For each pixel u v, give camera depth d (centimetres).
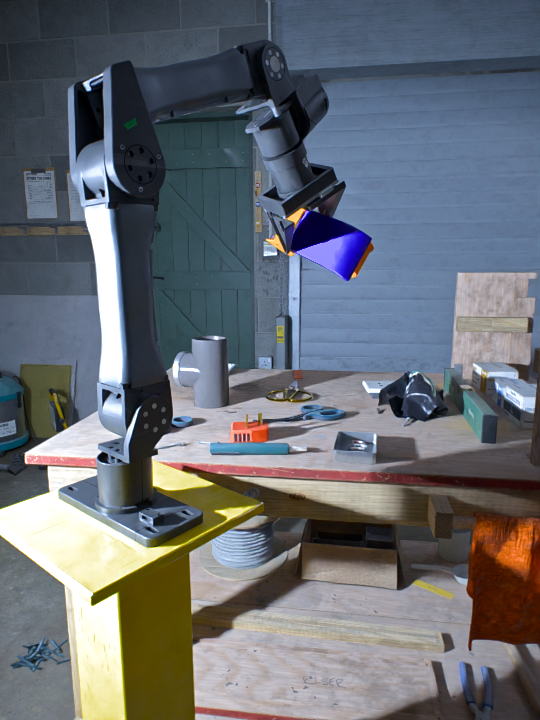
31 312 341.7
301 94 68.9
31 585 178.1
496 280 128.2
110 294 53.6
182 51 304.1
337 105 295.3
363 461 76.2
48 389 331.6
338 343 315.6
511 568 69.2
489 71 283.0
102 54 310.9
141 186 51.1
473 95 284.4
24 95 322.2
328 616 117.3
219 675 98.2
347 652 103.9
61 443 86.1
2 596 172.2
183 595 61.1
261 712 90.0
